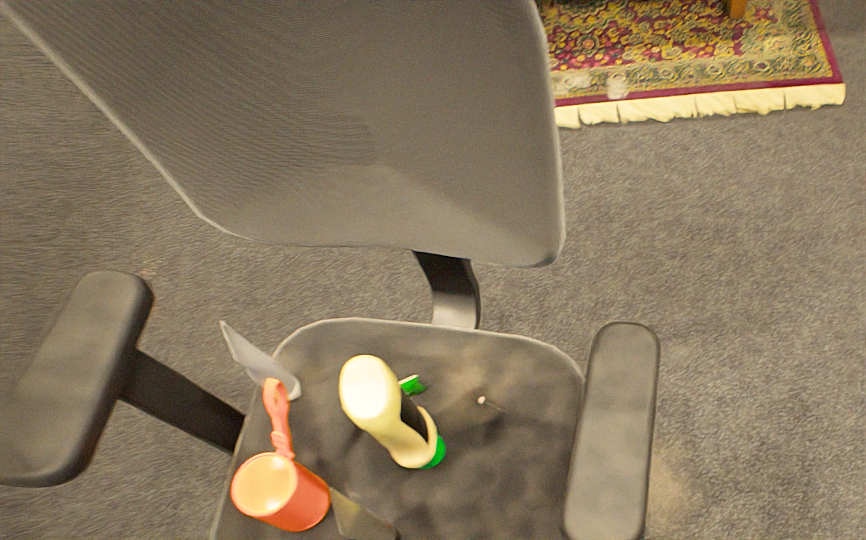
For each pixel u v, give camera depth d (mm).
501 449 799
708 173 1543
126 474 1303
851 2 1738
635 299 1432
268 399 652
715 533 1260
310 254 1474
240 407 1350
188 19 484
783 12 1717
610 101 1611
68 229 1497
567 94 1618
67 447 591
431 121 531
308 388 827
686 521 1267
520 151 536
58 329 629
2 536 1263
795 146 1570
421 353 848
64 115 1595
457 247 688
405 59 481
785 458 1309
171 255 1478
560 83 1631
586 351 1390
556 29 1697
